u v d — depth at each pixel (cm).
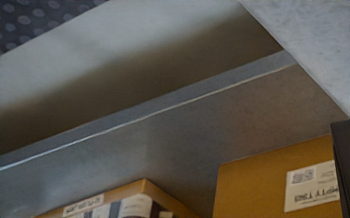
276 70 134.4
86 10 158.2
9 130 193.8
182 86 173.6
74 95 180.3
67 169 165.0
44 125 190.5
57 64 172.7
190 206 170.5
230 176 154.0
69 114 186.0
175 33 161.2
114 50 167.2
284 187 145.3
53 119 188.2
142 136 153.1
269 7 27.0
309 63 28.9
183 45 163.6
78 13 159.1
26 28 164.2
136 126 150.9
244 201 148.9
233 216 148.6
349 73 29.1
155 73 171.3
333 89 29.9
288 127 145.8
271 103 141.2
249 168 152.4
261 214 145.1
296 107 141.2
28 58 172.3
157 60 168.1
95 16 160.0
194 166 158.8
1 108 187.3
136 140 154.3
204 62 166.9
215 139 151.2
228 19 156.4
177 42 163.1
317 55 28.6
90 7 157.4
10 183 171.9
